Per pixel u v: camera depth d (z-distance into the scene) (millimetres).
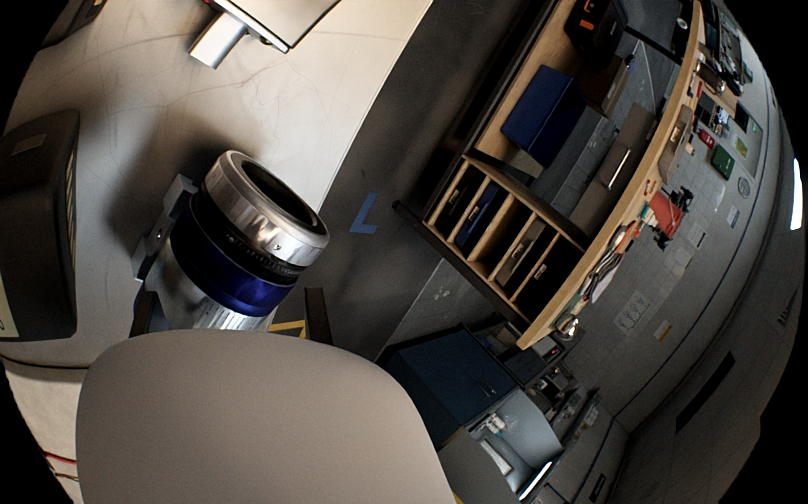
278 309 1687
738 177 3090
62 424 106
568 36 1358
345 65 134
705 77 813
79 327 113
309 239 103
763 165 2562
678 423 2844
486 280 1423
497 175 1498
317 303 81
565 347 4113
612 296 4712
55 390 97
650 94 3383
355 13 119
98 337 125
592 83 1563
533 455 2808
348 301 2021
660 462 2460
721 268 3422
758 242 2820
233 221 92
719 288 3435
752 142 4245
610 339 4691
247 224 93
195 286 95
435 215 1593
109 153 91
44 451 77
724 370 2437
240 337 52
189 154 116
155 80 88
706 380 2897
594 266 1207
